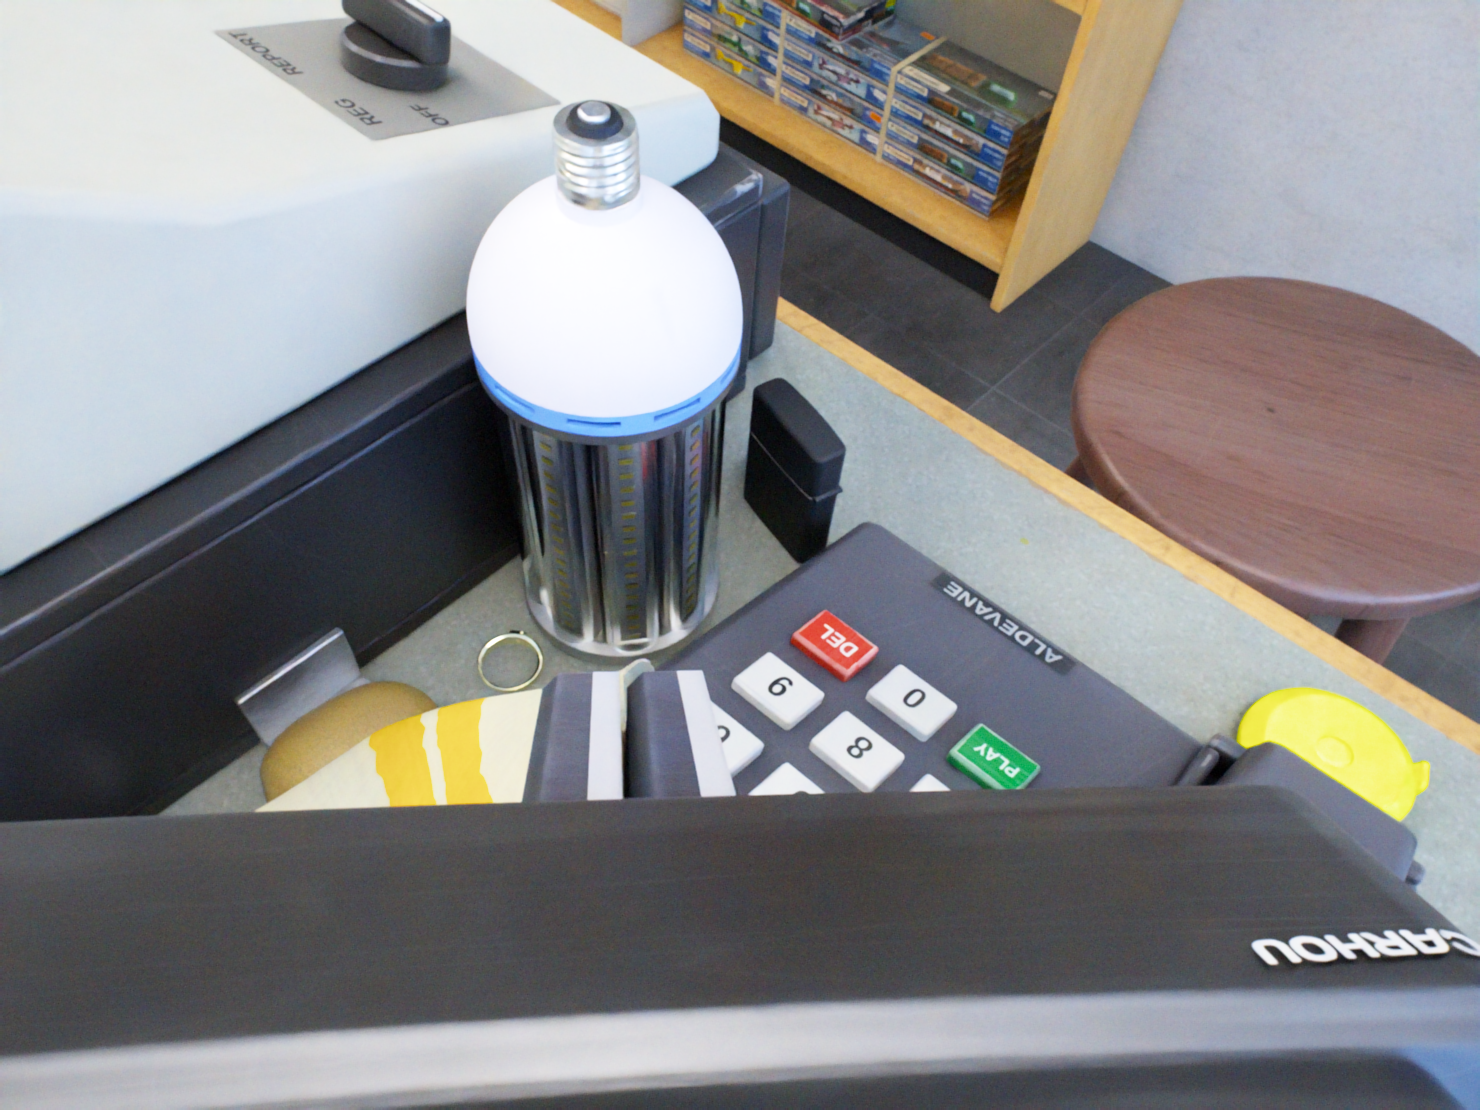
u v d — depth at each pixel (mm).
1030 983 64
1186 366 851
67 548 275
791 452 371
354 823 77
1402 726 385
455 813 78
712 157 367
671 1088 59
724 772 111
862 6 1784
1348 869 76
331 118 288
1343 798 305
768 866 73
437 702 369
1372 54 1506
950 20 1856
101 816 324
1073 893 72
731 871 73
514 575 399
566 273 258
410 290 304
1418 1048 64
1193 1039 62
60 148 242
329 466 304
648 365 267
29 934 65
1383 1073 62
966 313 1828
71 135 250
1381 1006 64
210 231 251
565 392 271
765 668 332
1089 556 418
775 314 438
